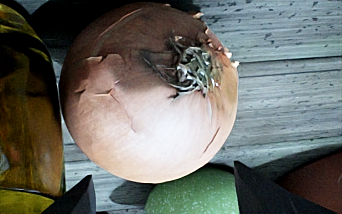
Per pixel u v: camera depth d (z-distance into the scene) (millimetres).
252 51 397
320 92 459
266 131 506
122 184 563
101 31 307
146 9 314
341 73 438
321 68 428
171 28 307
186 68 298
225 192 533
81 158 502
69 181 541
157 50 299
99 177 542
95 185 557
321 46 403
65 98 311
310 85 448
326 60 422
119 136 301
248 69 416
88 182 261
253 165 568
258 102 459
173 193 534
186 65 298
